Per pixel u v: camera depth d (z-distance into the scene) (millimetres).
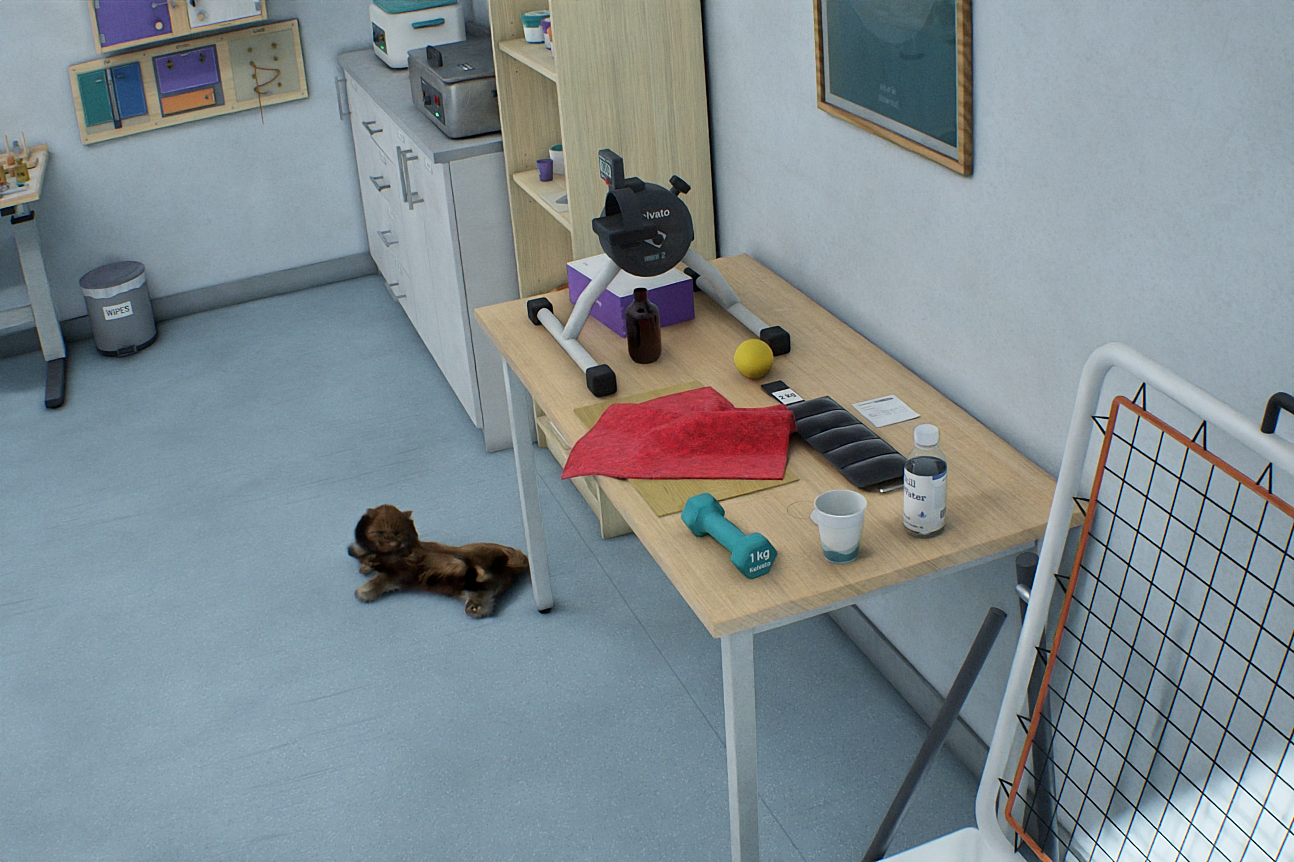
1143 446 1854
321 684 2963
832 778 2580
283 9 4743
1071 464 1617
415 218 4059
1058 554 1665
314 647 3091
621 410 2313
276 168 4980
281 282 5157
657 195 2508
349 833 2528
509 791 2617
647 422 2285
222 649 3101
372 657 3044
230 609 3251
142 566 3455
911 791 1843
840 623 3010
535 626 3113
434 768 2691
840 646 2956
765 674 2891
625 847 2457
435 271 3924
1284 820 1684
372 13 4624
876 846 1875
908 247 2374
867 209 2484
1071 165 1864
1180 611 1844
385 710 2869
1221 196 1579
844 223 2586
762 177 2894
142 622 3219
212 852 2488
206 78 4718
